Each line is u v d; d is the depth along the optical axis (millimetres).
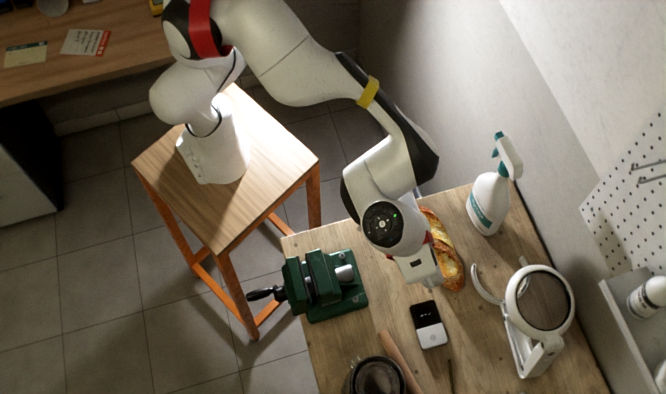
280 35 837
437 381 1187
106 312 2181
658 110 835
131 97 2498
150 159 1531
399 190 936
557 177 1212
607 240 1048
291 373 2080
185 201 1474
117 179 2447
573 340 1225
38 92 1689
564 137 1148
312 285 1210
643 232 939
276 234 2331
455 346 1220
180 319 2170
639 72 885
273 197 1479
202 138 1346
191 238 2322
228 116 1325
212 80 1197
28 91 1683
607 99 982
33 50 1755
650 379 857
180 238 1928
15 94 1679
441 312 1254
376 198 895
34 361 2093
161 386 2057
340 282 1219
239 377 2073
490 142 1503
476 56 1458
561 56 1087
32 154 2141
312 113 2604
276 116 2596
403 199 1081
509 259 1311
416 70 1943
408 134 905
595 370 1195
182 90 1162
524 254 1316
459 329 1237
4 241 2314
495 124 1448
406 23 1924
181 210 1462
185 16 855
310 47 862
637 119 917
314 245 1326
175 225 1850
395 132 908
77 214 2371
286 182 1499
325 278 1167
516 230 1344
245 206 1467
